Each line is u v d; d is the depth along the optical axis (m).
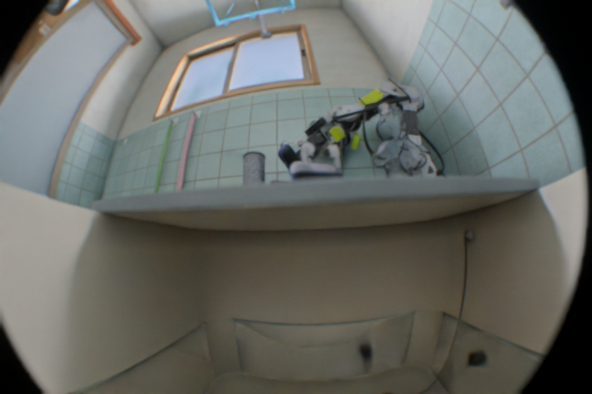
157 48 0.915
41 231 0.066
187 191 0.141
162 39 0.897
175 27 0.827
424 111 0.407
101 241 0.155
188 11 0.720
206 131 0.625
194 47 0.862
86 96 0.443
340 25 0.699
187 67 0.875
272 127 0.578
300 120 0.568
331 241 0.411
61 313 0.064
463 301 0.206
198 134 0.629
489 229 0.174
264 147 0.565
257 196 0.129
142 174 0.645
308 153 0.185
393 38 0.419
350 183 0.121
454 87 0.246
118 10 0.340
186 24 0.833
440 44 0.222
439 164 0.385
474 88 0.183
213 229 0.413
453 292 0.246
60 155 0.369
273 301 0.393
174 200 0.141
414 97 0.343
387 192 0.115
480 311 0.149
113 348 0.114
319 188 0.124
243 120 0.606
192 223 0.268
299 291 0.391
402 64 0.439
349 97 0.562
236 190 0.133
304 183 0.126
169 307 0.257
